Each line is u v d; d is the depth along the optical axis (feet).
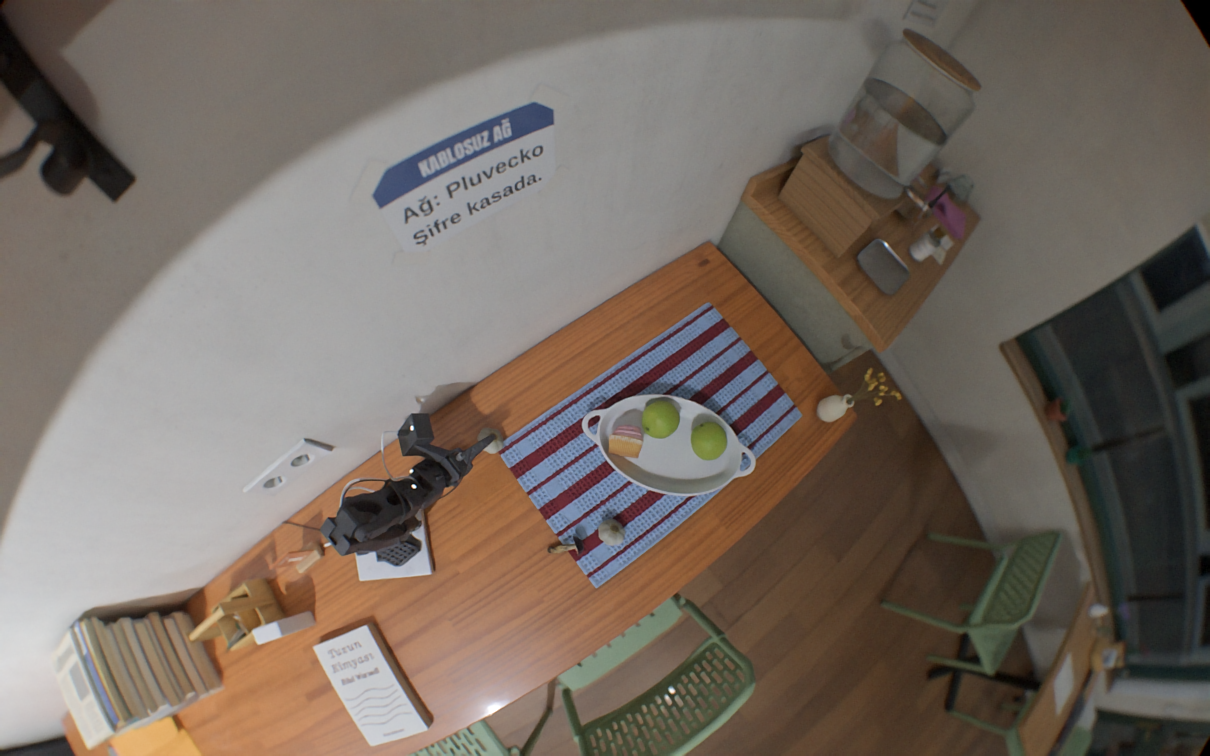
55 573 0.572
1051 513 3.174
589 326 2.600
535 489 2.268
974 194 2.739
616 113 1.212
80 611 0.796
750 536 4.575
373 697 1.736
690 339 2.597
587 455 2.339
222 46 0.336
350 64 0.569
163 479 1.009
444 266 1.387
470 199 1.181
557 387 2.466
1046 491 3.212
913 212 2.543
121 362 0.605
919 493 4.798
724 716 1.843
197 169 0.492
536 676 1.940
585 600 2.096
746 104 1.554
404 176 0.937
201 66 0.334
